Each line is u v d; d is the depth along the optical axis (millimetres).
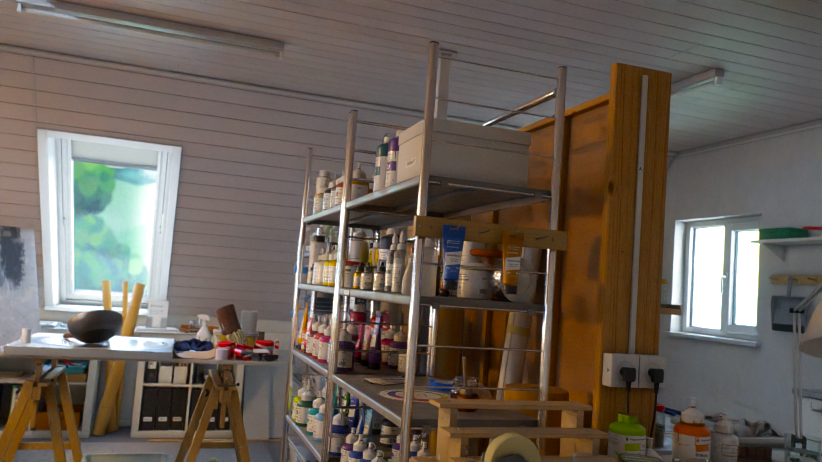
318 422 2725
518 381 2444
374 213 2797
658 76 1951
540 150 2627
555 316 2388
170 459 4757
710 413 5025
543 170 2591
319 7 3185
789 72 3585
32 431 5064
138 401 5300
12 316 4600
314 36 3563
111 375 5329
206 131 4718
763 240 4471
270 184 5100
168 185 5256
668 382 5464
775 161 4692
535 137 2674
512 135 1914
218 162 4896
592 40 3338
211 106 4602
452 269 1680
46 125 4481
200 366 5838
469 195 2073
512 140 1913
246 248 5459
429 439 2557
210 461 4749
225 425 5528
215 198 5093
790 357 4437
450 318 2689
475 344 3007
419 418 1736
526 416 1880
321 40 3615
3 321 4547
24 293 4714
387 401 1954
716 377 5003
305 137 4890
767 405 4568
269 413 5652
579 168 2361
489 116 4915
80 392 5539
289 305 5963
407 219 2958
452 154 1856
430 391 2191
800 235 4349
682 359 5342
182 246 5330
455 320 2696
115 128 4582
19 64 4195
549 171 2549
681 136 5088
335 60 3924
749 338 4890
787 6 2823
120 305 5963
